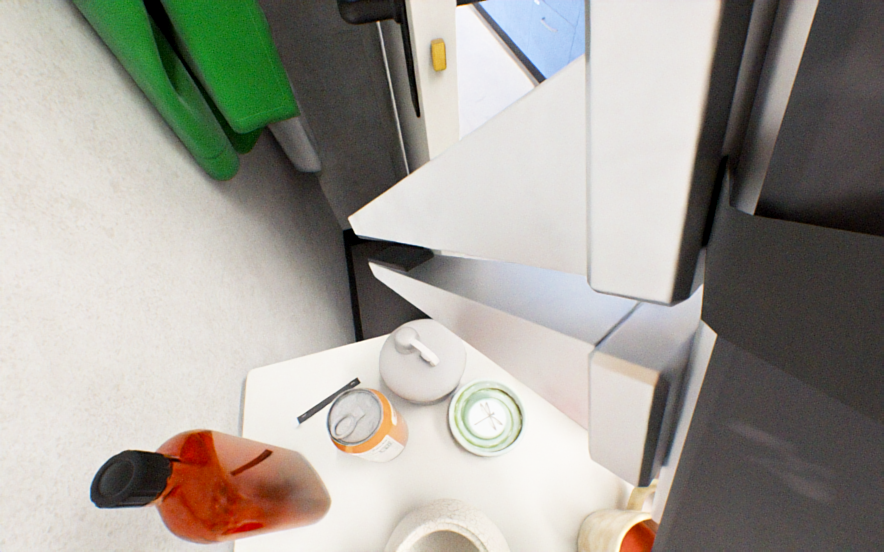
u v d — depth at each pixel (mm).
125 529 255
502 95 2161
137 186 356
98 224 299
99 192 308
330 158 1188
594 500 330
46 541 207
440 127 340
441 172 57
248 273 546
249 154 675
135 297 318
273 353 561
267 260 631
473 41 2613
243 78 387
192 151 438
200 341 391
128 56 333
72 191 283
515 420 365
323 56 930
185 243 410
